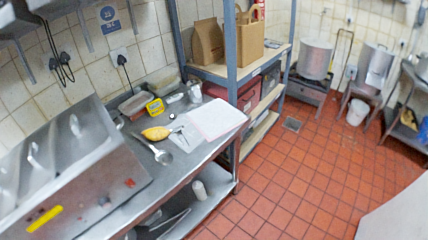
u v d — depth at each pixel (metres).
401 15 0.836
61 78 0.539
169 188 0.443
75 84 0.604
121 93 0.819
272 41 1.294
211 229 0.976
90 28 0.563
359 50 1.463
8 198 0.156
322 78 1.624
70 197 0.252
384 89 1.387
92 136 0.346
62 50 0.480
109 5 0.580
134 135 0.620
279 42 1.268
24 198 0.173
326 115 1.790
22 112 0.414
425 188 0.270
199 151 0.551
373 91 1.209
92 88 0.680
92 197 0.301
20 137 0.418
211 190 0.996
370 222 0.594
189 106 0.762
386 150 1.180
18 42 0.318
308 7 1.672
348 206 0.897
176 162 0.520
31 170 0.243
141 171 0.406
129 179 0.375
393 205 0.466
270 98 1.352
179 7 0.867
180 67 1.029
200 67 0.963
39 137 0.347
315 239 0.780
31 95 0.439
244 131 1.110
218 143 0.573
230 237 0.916
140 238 0.726
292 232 0.870
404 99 1.184
